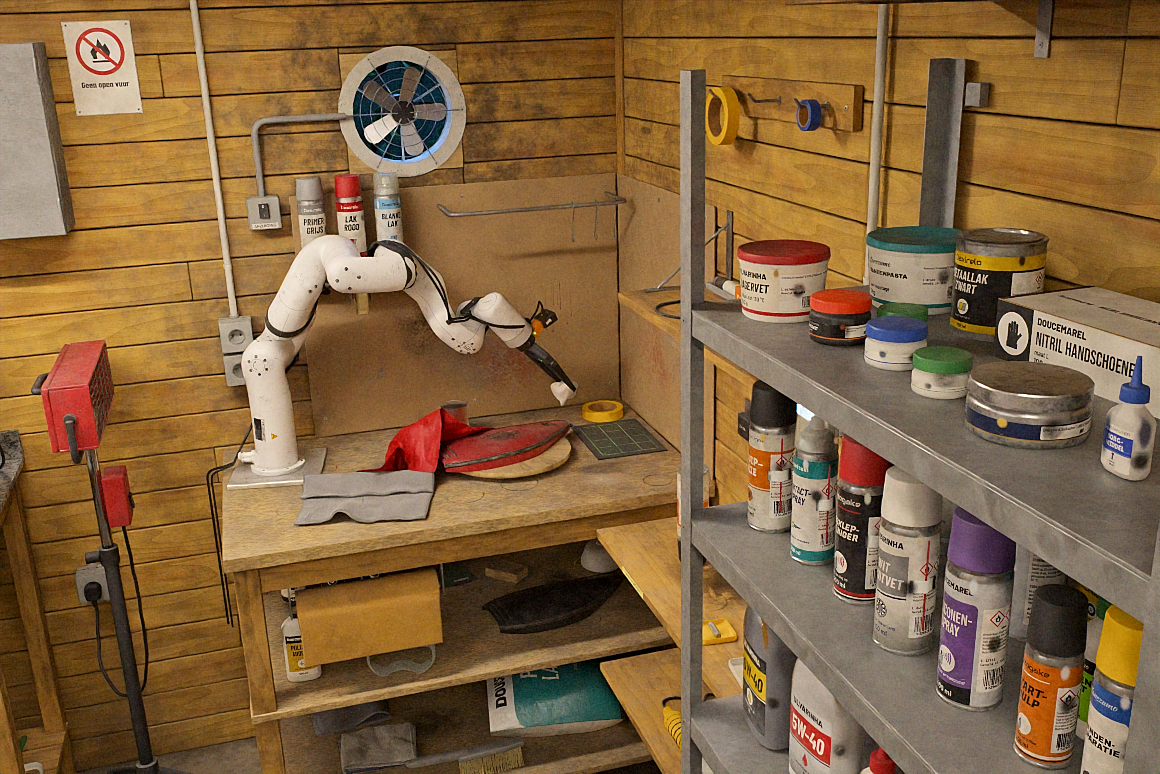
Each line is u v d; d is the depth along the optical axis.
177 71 2.506
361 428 2.867
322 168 2.659
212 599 2.894
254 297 2.701
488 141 2.755
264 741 2.361
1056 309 1.130
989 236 1.270
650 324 2.758
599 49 2.770
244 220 2.642
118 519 2.470
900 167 1.652
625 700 2.348
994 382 0.962
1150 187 1.202
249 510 2.419
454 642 2.592
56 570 2.753
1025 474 0.894
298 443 2.806
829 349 1.248
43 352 2.597
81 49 2.434
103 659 2.855
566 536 2.434
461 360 2.892
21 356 2.597
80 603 2.736
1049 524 0.817
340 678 2.462
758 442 1.453
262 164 2.616
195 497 2.802
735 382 2.324
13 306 2.550
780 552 1.430
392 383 2.856
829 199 1.862
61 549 2.741
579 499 2.419
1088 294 1.185
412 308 2.814
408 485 2.475
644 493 2.439
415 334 2.836
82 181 2.515
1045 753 1.000
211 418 2.756
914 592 1.166
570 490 2.468
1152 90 1.184
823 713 1.383
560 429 2.698
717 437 2.456
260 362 2.495
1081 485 0.870
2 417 2.612
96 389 2.580
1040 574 1.179
